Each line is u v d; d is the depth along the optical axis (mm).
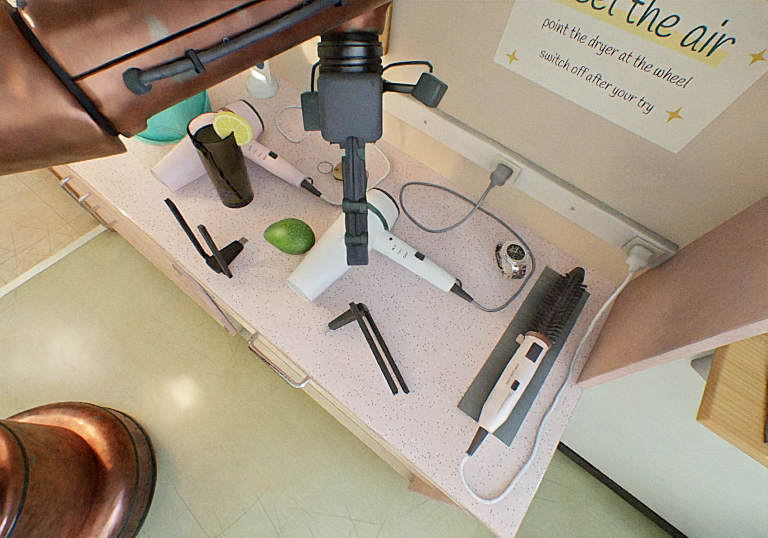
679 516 1081
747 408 461
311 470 1183
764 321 293
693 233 481
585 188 533
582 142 490
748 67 347
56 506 811
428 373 514
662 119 415
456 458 465
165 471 1142
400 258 559
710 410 456
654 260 522
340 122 333
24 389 1216
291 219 551
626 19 376
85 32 175
